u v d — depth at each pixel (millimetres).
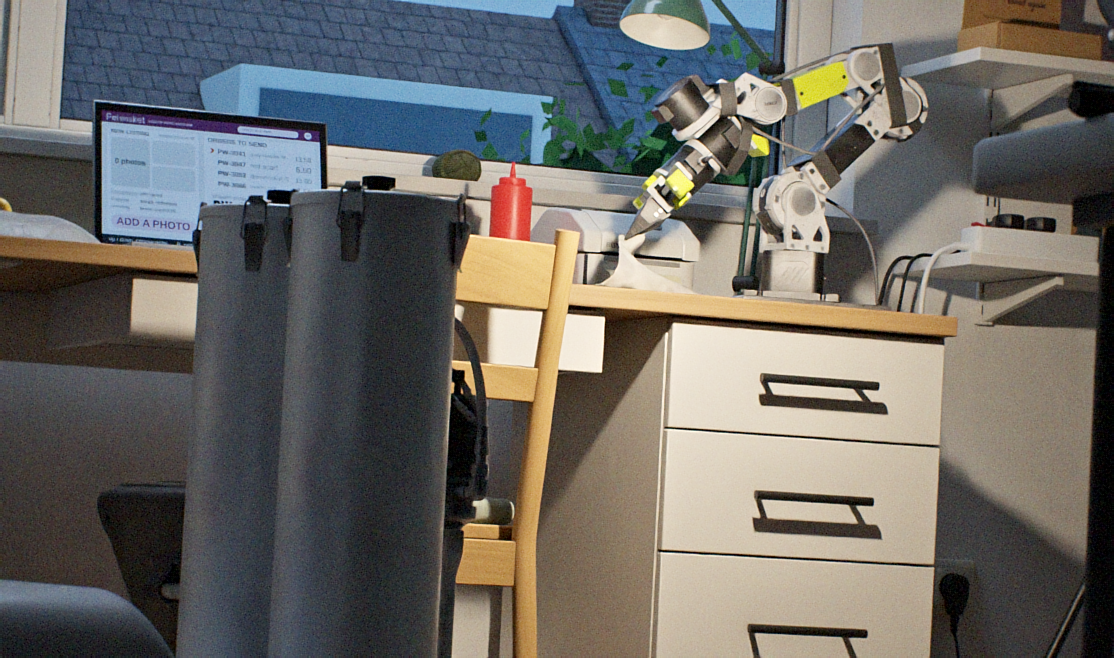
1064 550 5008
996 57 4702
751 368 4161
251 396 3121
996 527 4968
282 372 3124
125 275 3918
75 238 4000
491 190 4479
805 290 4298
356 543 2948
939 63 4807
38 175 4471
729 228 4830
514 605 3937
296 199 3009
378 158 4757
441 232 2996
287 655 2965
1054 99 5029
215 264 3152
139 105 4284
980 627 4953
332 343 2965
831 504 4194
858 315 4194
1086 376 5032
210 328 3150
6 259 3837
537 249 3898
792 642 4168
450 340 3017
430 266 2985
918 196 4941
